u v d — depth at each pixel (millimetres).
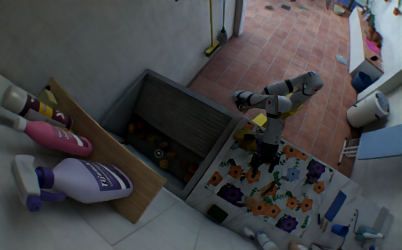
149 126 1303
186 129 1089
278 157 663
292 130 1775
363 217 661
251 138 721
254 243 647
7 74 335
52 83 491
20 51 351
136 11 794
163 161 1162
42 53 460
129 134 1286
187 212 647
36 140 218
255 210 744
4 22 216
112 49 827
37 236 101
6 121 214
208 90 2006
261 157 636
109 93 1006
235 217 738
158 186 349
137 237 274
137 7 779
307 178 762
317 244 614
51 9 376
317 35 2370
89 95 858
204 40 1736
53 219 154
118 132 1180
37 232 107
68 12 459
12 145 190
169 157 1174
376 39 1692
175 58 1475
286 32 2380
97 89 893
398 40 1155
